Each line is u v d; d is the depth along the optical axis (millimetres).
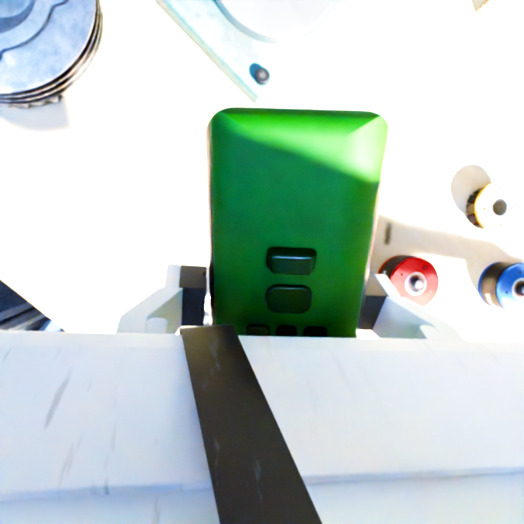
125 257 309
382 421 79
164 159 308
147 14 296
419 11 333
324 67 323
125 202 306
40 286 300
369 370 91
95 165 300
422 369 94
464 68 344
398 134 339
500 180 360
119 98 298
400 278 322
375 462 71
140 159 305
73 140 295
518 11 335
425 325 123
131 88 299
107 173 302
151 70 300
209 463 58
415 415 82
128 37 296
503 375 97
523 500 72
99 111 297
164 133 306
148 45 298
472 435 80
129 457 66
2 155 288
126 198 306
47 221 297
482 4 334
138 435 69
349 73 327
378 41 329
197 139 311
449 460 74
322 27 298
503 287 339
